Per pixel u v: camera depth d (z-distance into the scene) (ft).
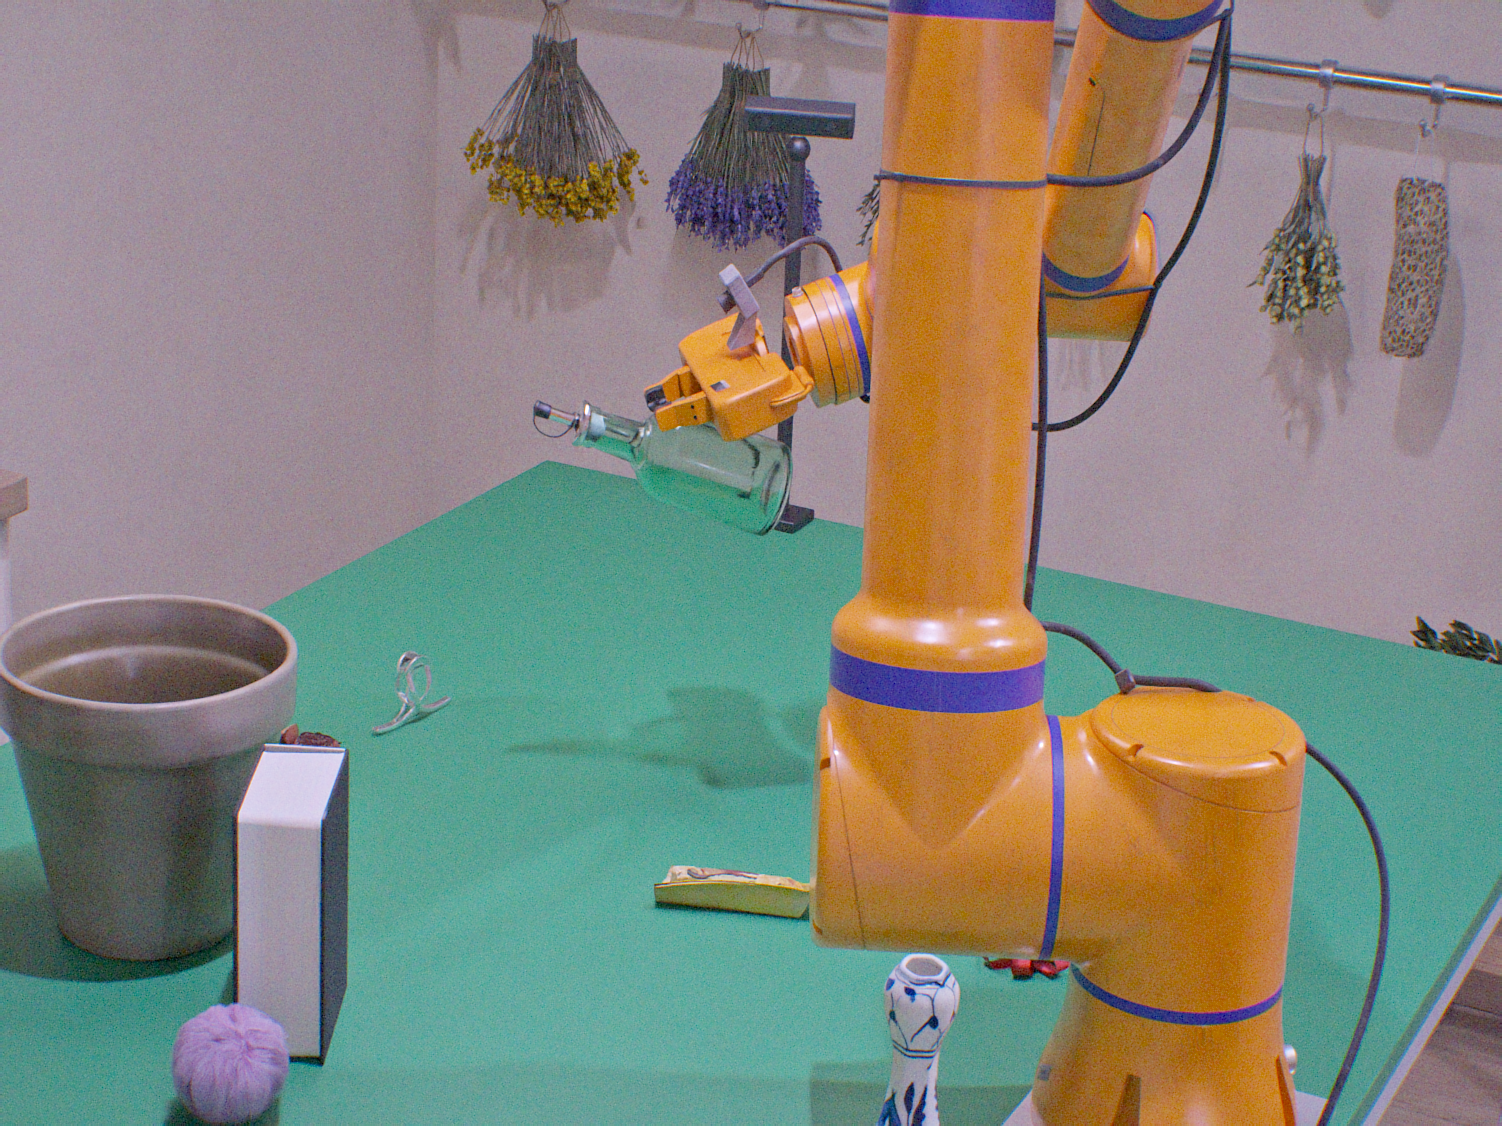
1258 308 14.180
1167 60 7.539
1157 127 7.863
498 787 9.423
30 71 12.905
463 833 9.103
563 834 9.132
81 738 7.901
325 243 15.149
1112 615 11.100
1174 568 14.657
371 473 15.878
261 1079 7.397
